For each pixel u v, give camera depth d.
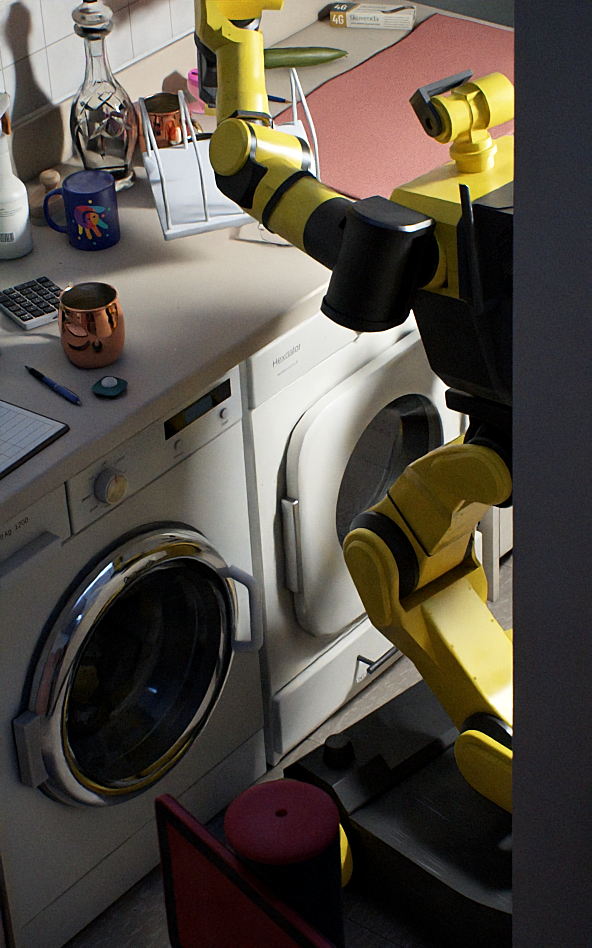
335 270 3.057
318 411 3.731
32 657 3.419
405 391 3.887
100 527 3.432
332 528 3.847
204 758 3.852
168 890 1.828
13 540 3.279
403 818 3.683
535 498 1.958
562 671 2.037
